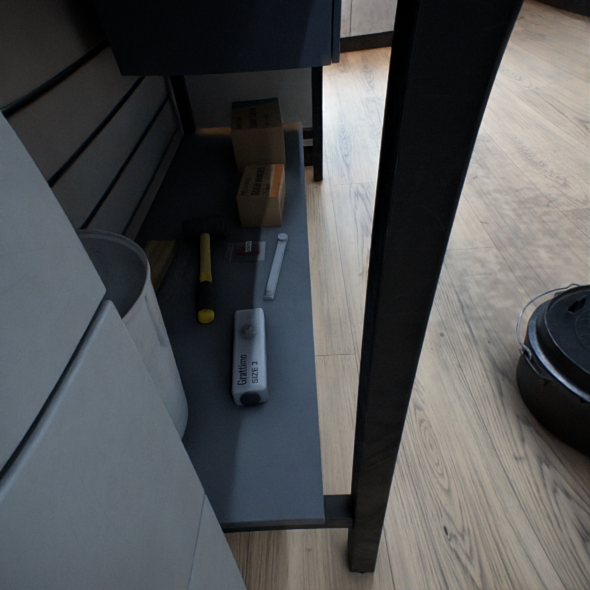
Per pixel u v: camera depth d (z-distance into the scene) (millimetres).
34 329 147
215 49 879
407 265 241
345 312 1058
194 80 1484
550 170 1495
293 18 846
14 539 143
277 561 665
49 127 750
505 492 722
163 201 1125
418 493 724
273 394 641
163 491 257
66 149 788
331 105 2190
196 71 905
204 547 345
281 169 1044
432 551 664
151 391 242
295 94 1512
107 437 191
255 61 892
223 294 827
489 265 1155
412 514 701
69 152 795
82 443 172
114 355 199
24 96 709
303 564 660
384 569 650
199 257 926
